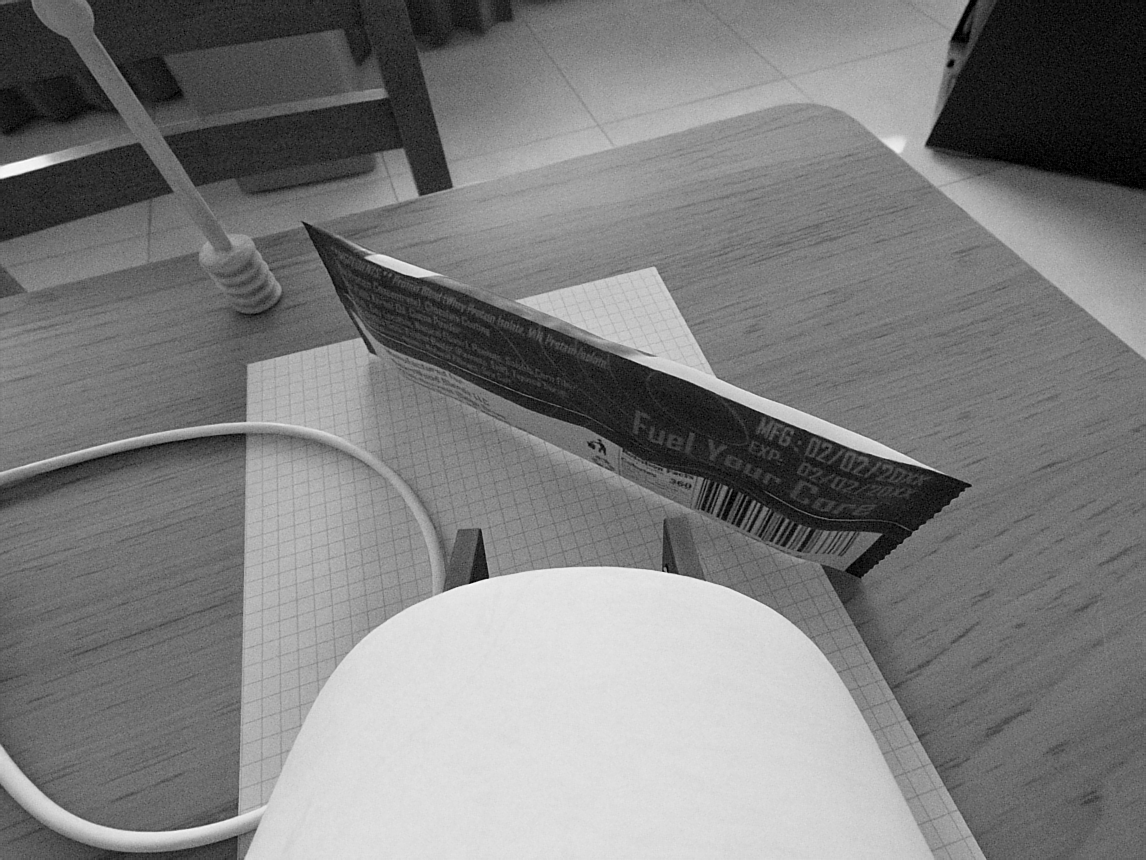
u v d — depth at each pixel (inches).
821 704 2.52
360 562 7.10
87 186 18.26
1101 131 52.71
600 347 5.81
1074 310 8.88
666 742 2.11
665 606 2.72
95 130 67.91
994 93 53.66
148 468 7.97
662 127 64.26
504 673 2.38
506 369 6.49
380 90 19.19
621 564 6.96
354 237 10.46
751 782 2.04
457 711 2.28
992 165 58.21
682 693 2.29
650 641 2.50
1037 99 52.75
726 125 11.94
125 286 9.97
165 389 8.71
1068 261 50.57
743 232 10.14
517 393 6.72
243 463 7.95
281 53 50.62
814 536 6.09
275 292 9.57
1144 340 45.60
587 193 10.91
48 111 66.53
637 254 9.94
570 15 79.65
